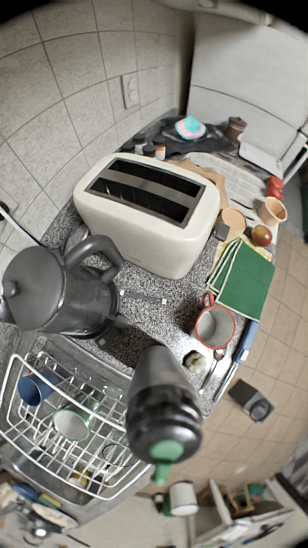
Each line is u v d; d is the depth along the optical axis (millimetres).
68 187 363
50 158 258
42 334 385
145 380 161
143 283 403
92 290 268
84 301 241
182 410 108
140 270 409
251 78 199
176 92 427
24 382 279
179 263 281
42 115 165
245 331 361
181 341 373
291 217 1409
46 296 178
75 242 433
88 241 206
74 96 179
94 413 237
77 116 229
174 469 959
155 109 423
